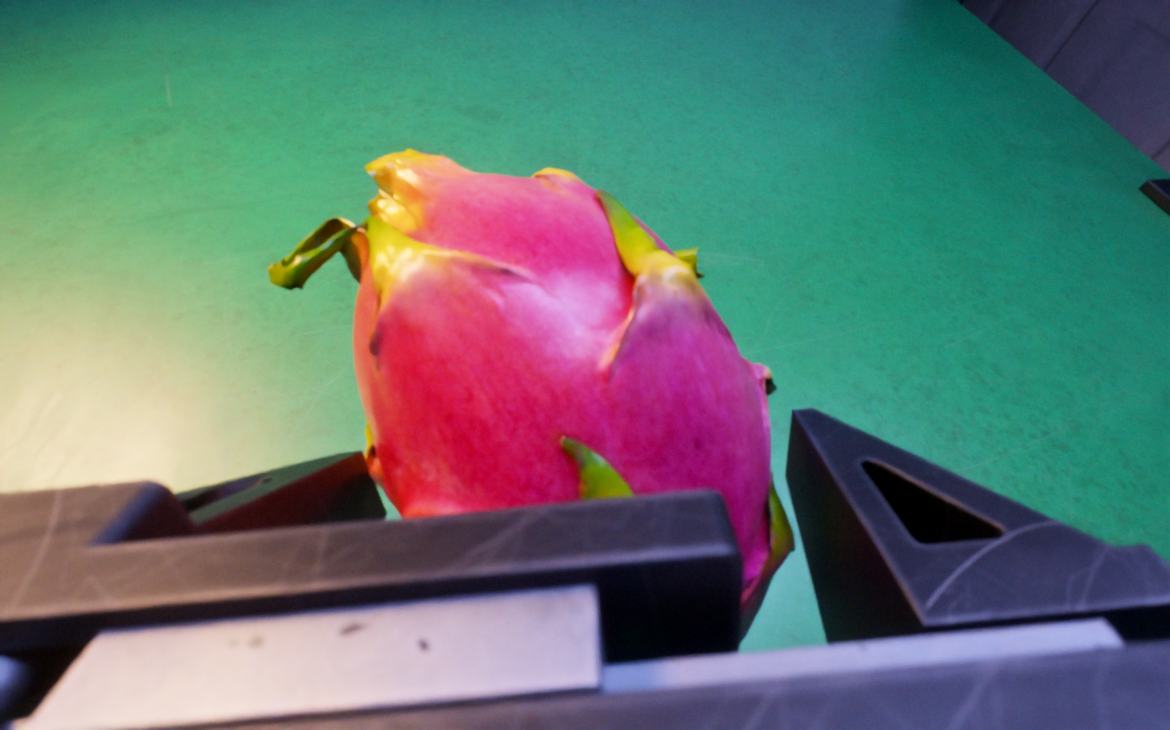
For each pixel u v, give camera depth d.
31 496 0.057
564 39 0.609
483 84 0.538
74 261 0.358
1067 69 1.416
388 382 0.085
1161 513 0.359
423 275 0.082
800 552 0.312
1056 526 0.073
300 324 0.354
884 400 0.381
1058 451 0.376
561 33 0.616
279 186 0.422
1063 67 1.425
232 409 0.315
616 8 0.670
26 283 0.344
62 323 0.332
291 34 0.543
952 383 0.398
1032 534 0.073
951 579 0.068
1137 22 1.271
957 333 0.428
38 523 0.053
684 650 0.050
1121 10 1.292
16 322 0.328
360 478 0.101
